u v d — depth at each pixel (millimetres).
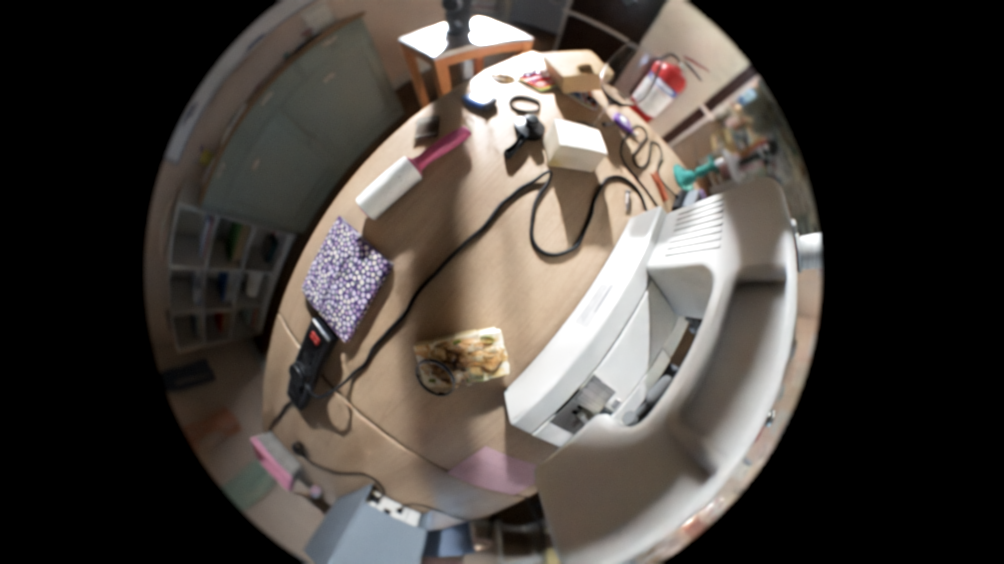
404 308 281
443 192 288
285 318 278
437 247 285
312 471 254
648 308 195
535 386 214
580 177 291
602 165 292
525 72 293
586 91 295
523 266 284
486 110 290
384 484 262
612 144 295
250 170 385
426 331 280
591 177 291
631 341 193
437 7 467
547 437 188
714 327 61
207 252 294
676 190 293
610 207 289
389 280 283
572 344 216
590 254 286
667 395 76
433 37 281
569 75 227
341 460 263
